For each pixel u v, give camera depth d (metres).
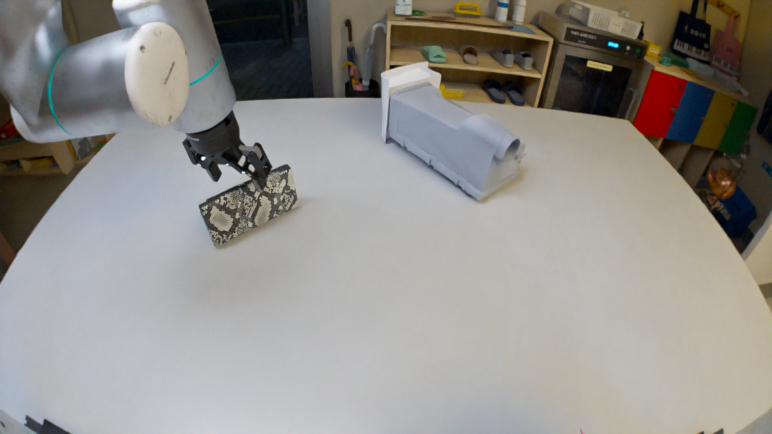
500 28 1.532
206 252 0.612
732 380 0.381
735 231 1.679
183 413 0.388
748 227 1.665
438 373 0.460
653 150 0.976
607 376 0.438
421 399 0.431
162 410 0.385
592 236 0.666
